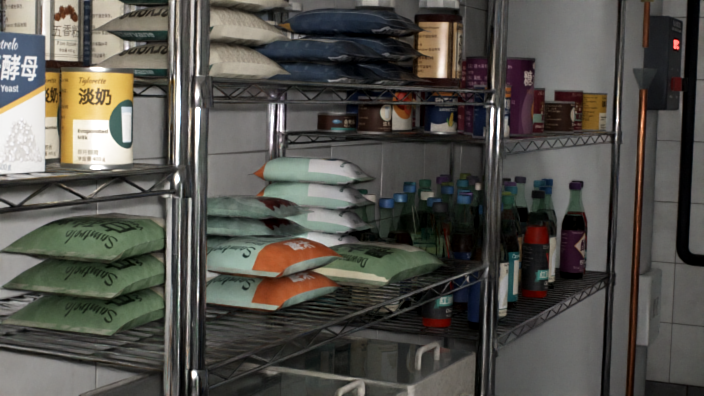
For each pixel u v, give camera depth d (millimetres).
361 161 3005
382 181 3132
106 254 1515
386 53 1983
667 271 3941
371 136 2466
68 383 1986
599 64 3460
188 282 1366
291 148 2663
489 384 2389
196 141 1350
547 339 3543
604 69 3463
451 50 2201
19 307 1863
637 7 3486
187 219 1332
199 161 1352
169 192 1301
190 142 1352
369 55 1836
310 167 2345
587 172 3485
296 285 1783
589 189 3490
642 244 3599
